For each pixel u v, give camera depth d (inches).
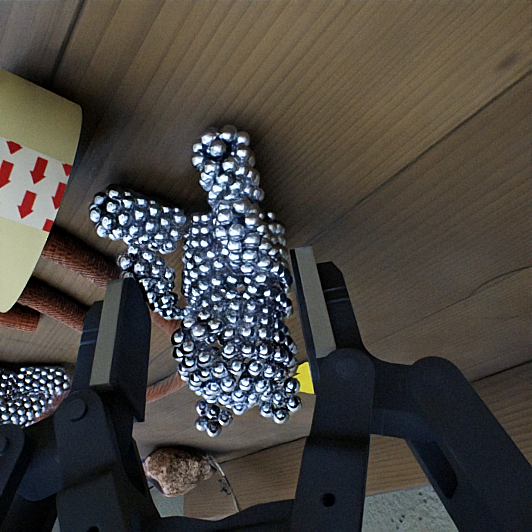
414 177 6.40
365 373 4.17
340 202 6.78
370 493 17.11
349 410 3.95
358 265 8.33
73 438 4.11
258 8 4.27
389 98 5.23
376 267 8.42
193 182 6.25
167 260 7.84
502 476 3.40
